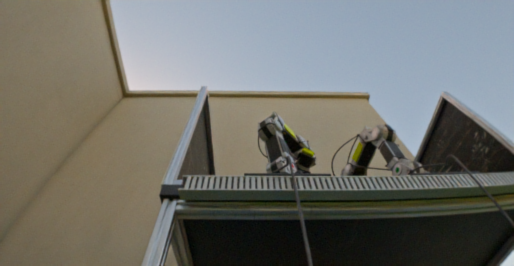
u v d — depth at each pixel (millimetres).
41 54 1856
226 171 2120
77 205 1772
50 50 1956
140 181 2005
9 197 1564
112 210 1751
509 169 746
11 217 1568
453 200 553
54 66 2019
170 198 552
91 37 2538
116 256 1458
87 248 1488
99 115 2759
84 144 2413
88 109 2549
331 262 700
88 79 2530
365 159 1023
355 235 632
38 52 1821
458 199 552
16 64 1610
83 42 2407
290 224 604
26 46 1690
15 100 1624
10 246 1435
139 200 1838
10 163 1586
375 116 2959
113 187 1940
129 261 1436
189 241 639
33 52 1768
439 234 644
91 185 1949
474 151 910
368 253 680
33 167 1809
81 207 1758
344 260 696
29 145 1770
